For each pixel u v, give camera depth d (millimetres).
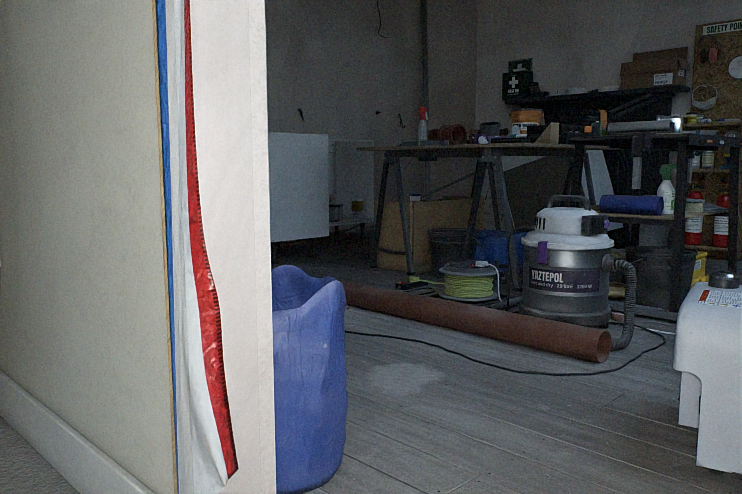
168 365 959
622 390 1881
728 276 1539
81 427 1299
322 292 1233
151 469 1071
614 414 1702
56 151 1254
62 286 1302
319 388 1253
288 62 5558
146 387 1054
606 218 2479
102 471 1192
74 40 1136
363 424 1643
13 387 1582
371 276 3800
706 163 4435
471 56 6332
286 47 5529
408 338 2447
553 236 2423
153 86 938
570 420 1664
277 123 5537
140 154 990
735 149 3076
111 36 1025
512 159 4739
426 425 1634
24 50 1334
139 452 1100
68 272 1269
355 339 2436
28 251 1443
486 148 3352
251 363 1017
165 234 927
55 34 1199
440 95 6657
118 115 1034
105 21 1036
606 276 2455
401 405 1769
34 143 1344
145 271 1016
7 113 1459
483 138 3668
